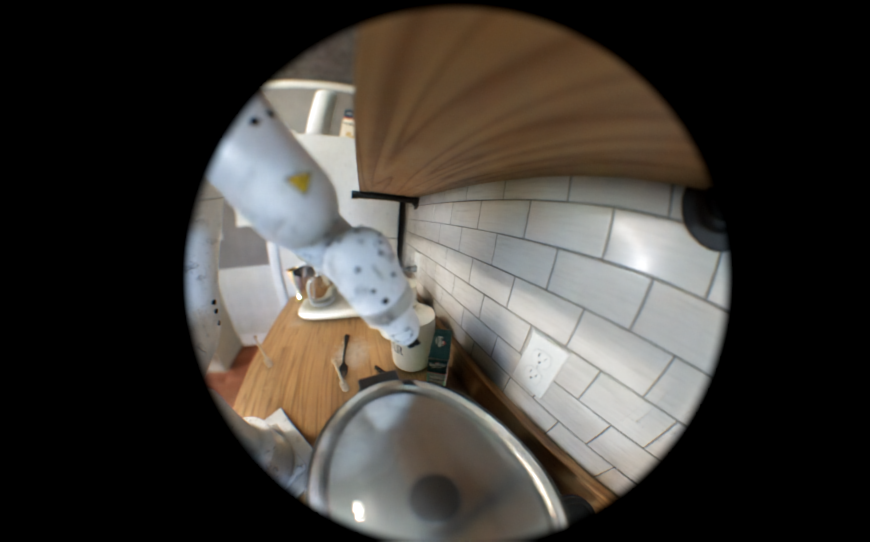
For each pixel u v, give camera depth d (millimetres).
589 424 148
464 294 407
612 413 125
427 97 78
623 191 121
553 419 199
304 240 97
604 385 143
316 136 445
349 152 558
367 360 407
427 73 55
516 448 121
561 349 197
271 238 81
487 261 328
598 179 142
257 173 52
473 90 69
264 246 884
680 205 72
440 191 464
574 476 122
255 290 910
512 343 283
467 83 63
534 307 242
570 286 191
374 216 742
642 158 71
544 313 227
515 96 67
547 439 190
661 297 98
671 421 60
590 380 161
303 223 87
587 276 171
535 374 230
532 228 235
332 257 123
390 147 167
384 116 99
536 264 235
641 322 116
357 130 118
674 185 73
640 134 51
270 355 292
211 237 76
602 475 102
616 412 121
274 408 181
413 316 214
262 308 983
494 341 323
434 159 206
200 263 66
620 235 133
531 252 241
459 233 408
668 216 86
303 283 446
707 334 52
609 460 104
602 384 146
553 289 213
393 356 400
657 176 78
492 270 318
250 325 919
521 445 125
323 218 99
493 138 129
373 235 145
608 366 143
